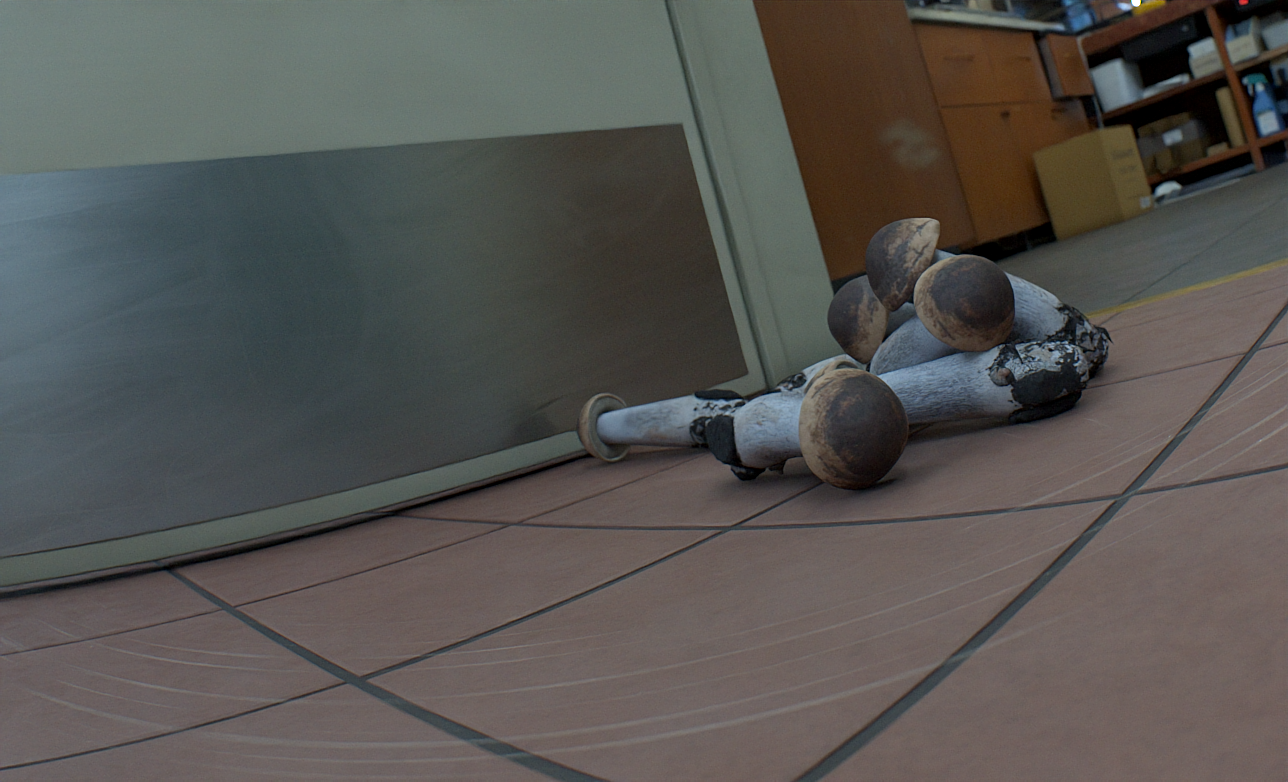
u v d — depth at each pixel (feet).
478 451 2.400
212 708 0.780
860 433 1.362
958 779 0.482
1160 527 0.830
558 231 2.824
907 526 1.139
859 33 5.300
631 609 1.049
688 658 0.837
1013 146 11.239
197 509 1.802
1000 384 1.554
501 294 2.618
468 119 2.727
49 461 1.570
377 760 0.643
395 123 2.550
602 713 0.724
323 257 2.272
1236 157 14.101
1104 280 3.858
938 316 1.601
